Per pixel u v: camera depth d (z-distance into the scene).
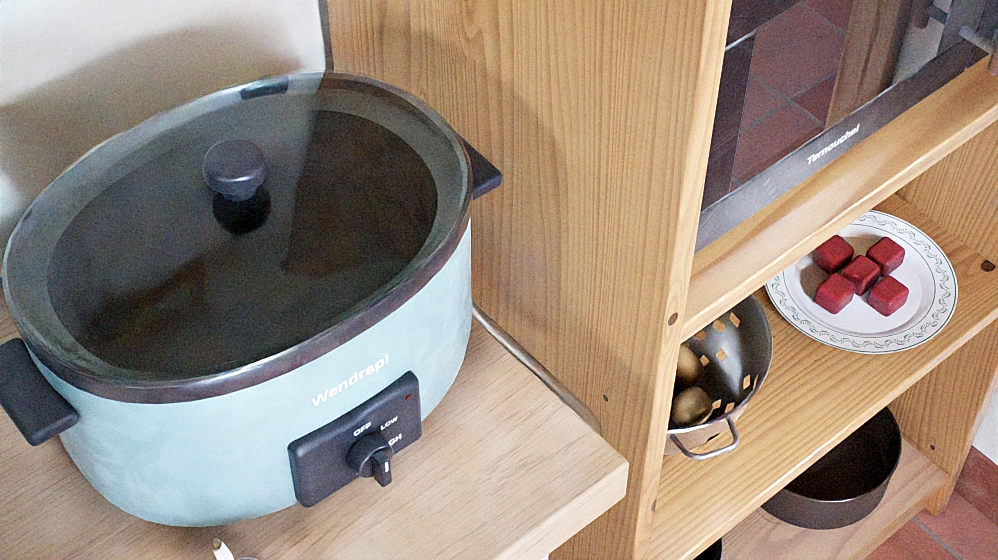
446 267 1.005
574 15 1.032
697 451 1.584
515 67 1.127
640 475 1.301
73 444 1.012
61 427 0.951
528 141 1.166
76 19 1.178
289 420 0.975
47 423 0.946
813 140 1.224
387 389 1.019
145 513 1.026
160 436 0.951
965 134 1.327
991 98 1.345
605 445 1.105
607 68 1.033
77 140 1.252
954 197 1.751
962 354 1.878
